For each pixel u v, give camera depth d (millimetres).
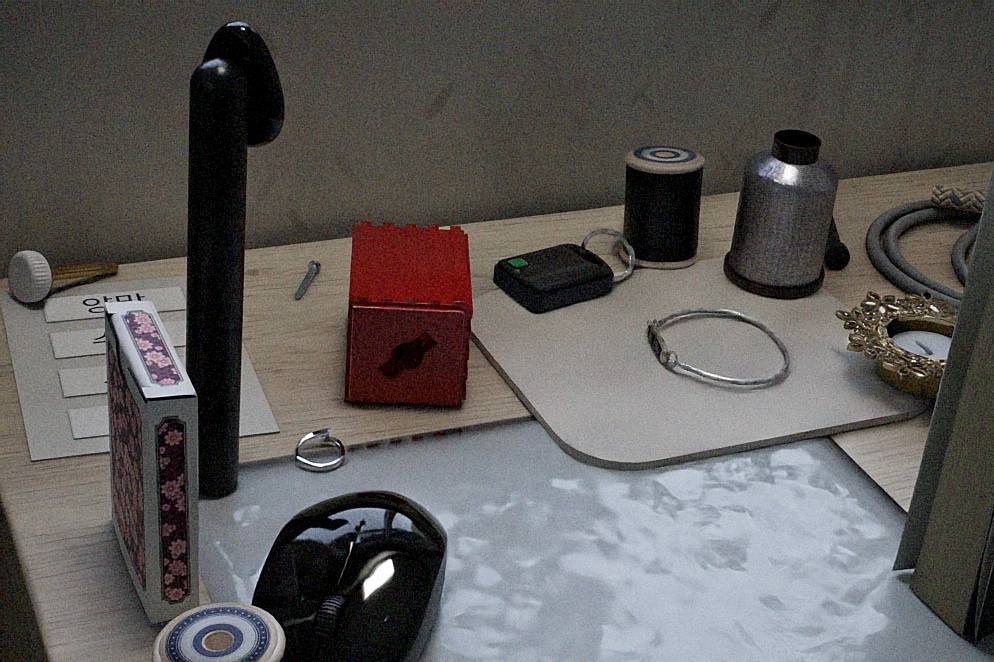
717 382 765
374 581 583
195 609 530
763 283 838
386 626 575
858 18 943
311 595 581
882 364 776
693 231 856
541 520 672
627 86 906
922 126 1000
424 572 590
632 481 700
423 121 868
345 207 875
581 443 714
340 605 576
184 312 790
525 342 783
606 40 887
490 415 736
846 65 956
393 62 845
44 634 595
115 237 833
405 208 889
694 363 778
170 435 565
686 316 816
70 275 797
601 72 895
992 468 598
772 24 923
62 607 607
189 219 626
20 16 761
